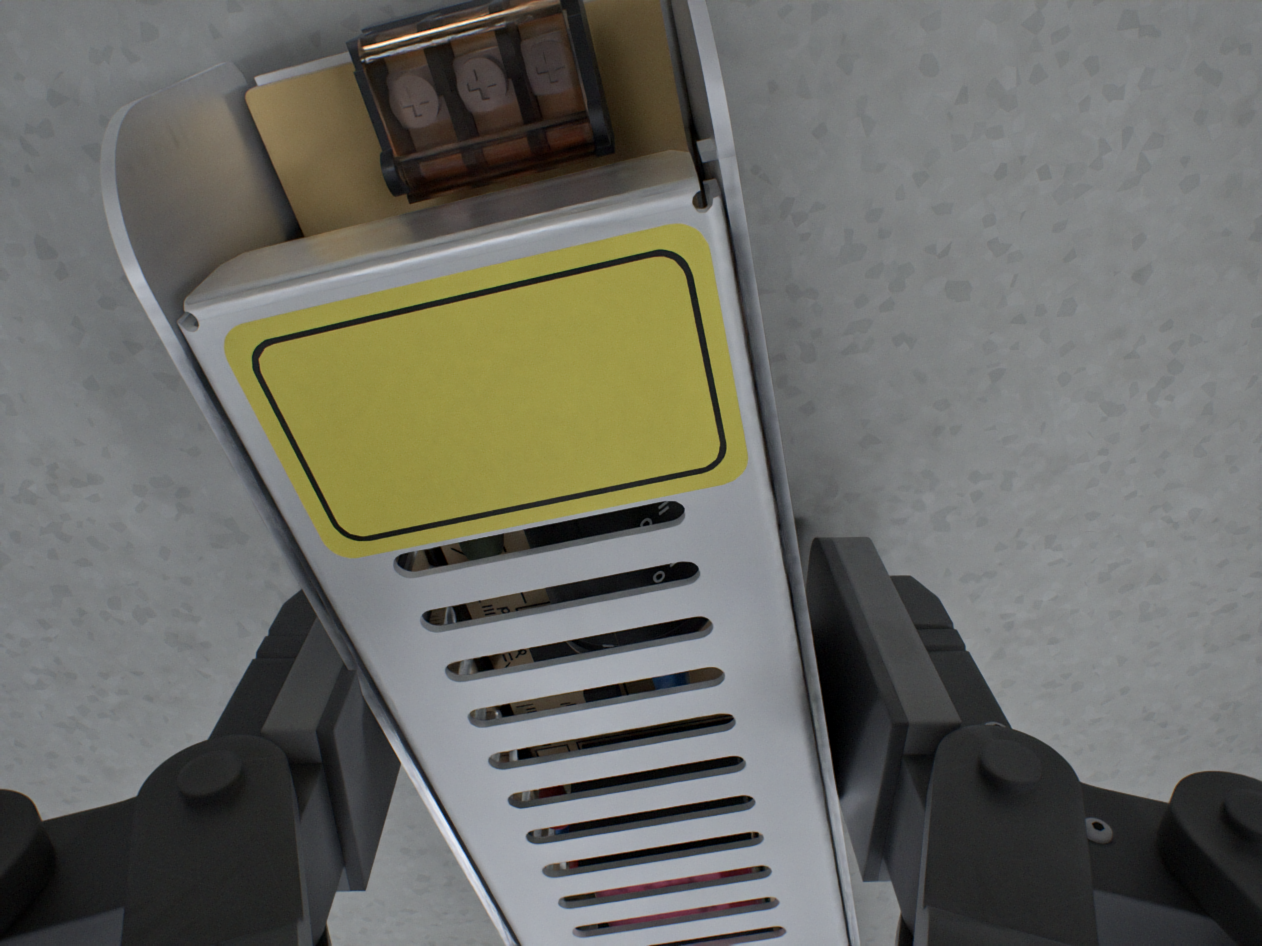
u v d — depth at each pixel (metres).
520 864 0.108
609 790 0.101
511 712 0.138
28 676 0.135
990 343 0.109
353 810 0.088
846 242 0.102
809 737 0.097
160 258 0.069
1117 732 0.150
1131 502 0.123
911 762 0.084
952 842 0.070
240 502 0.119
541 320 0.069
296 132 0.088
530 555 0.082
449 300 0.068
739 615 0.087
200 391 0.072
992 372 0.111
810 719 0.096
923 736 0.084
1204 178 0.099
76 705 0.139
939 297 0.106
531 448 0.075
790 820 0.105
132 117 0.069
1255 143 0.097
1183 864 0.072
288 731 0.082
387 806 0.101
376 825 0.096
